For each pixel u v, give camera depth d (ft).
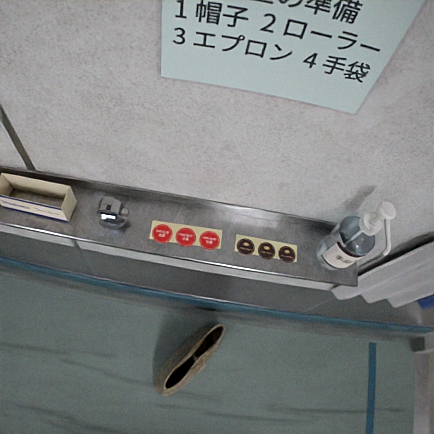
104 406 4.709
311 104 1.257
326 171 1.616
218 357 5.140
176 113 1.463
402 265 2.165
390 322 4.251
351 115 1.254
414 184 1.537
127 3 1.008
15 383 4.775
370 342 5.254
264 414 4.710
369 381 4.926
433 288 2.468
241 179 1.831
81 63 1.280
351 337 5.303
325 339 5.292
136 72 1.285
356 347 5.217
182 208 2.162
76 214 2.115
